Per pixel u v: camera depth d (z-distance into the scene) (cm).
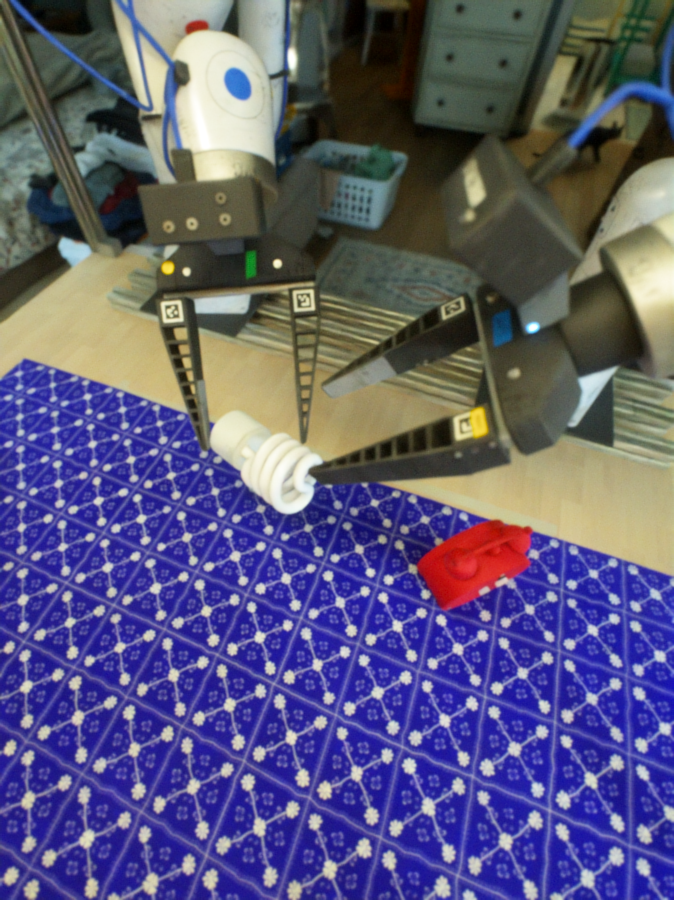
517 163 19.2
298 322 68.4
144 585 46.8
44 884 33.2
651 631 44.3
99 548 49.3
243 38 47.1
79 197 75.3
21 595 46.1
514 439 21.8
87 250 133.1
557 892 33.1
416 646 43.4
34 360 67.2
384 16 481.6
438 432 25.0
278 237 32.4
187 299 34.3
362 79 419.2
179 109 29.7
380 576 47.6
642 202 38.7
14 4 28.6
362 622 44.7
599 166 307.2
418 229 255.0
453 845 34.7
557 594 46.5
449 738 38.9
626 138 336.0
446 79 301.3
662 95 16.2
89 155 118.8
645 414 57.6
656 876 33.5
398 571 47.9
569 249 17.0
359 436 58.9
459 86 301.3
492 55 282.3
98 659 42.5
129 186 123.5
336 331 67.0
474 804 36.2
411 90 397.3
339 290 218.7
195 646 43.3
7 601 45.7
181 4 28.9
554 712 40.1
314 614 45.2
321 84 409.9
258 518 51.6
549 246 17.0
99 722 39.5
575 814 35.9
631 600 46.1
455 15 274.7
